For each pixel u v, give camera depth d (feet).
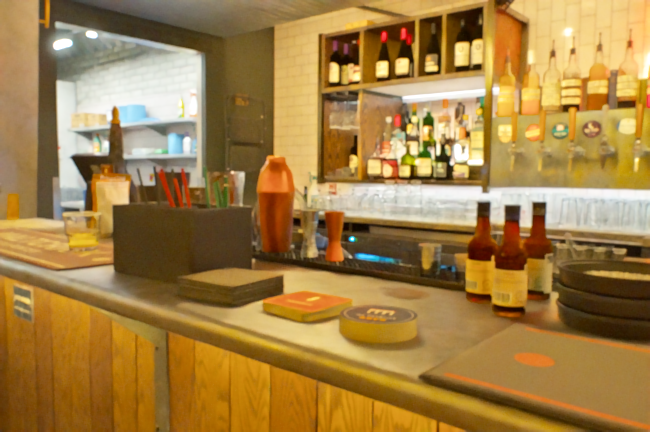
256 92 14.498
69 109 22.094
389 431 2.847
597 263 2.623
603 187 8.377
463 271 3.139
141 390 4.397
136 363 4.432
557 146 8.781
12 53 6.862
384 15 12.576
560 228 8.946
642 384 1.675
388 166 10.880
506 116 9.267
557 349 1.992
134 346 4.429
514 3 10.651
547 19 10.265
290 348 2.080
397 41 11.962
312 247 3.900
